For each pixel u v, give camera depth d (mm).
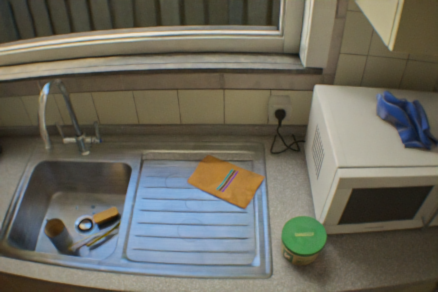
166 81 1159
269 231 1014
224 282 909
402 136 879
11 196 1099
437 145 871
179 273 924
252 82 1155
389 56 1048
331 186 881
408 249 945
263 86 1165
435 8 603
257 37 1106
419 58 1041
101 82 1161
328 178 905
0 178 1155
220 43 1122
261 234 1009
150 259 961
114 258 953
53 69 1116
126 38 1119
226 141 1274
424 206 899
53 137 1303
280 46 1123
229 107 1223
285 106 1147
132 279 912
